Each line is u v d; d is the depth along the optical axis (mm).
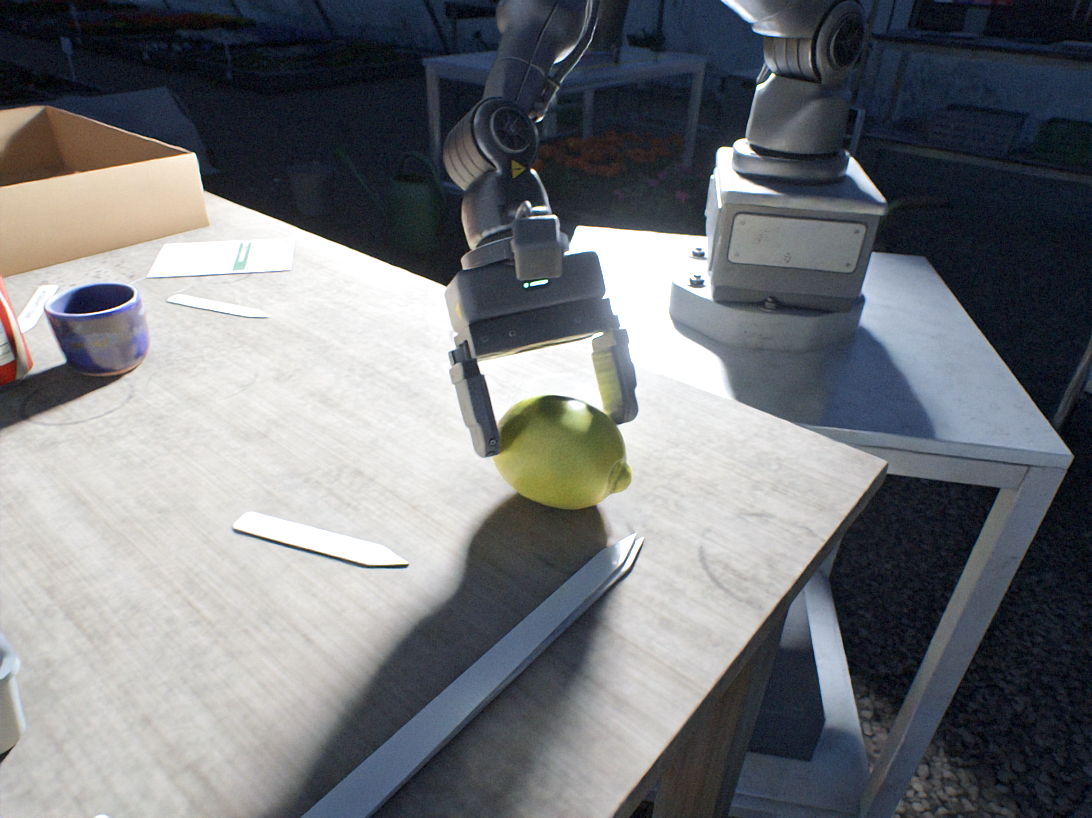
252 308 749
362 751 346
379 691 374
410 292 797
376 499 502
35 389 605
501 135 455
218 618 410
